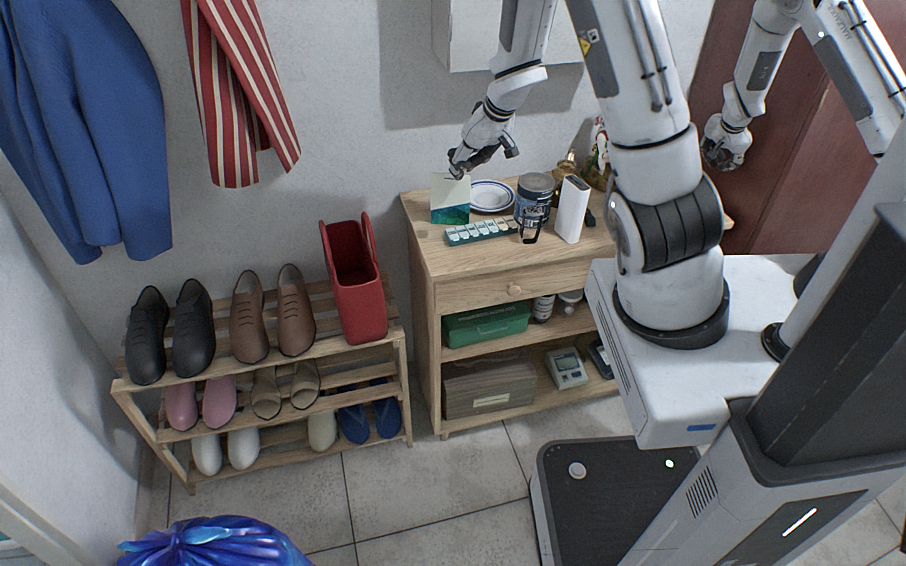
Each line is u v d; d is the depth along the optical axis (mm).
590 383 1784
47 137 926
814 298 646
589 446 1450
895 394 498
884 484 641
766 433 602
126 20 920
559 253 1182
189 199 1223
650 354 720
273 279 1458
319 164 1259
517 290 1203
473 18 975
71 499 1127
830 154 1140
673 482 1367
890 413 527
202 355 1223
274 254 1401
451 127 1289
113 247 1247
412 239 1385
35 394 1076
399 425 1670
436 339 1323
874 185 536
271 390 1478
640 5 508
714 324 704
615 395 1887
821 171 1173
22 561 1374
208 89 953
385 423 1675
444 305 1216
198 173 1186
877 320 436
